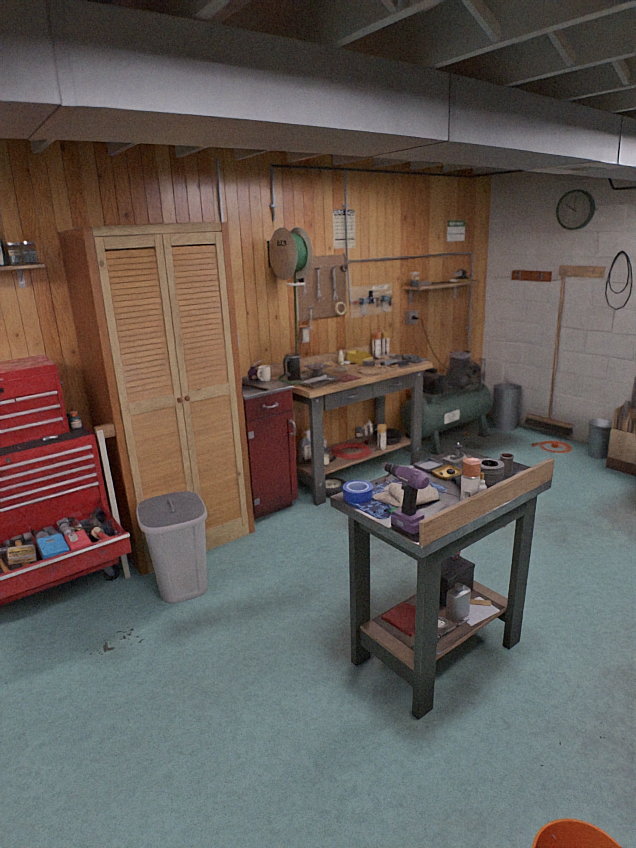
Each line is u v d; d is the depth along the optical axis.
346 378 3.804
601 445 4.397
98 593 3.001
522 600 2.411
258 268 3.704
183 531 2.762
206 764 1.970
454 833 1.688
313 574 3.101
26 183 2.754
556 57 1.709
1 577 2.217
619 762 1.884
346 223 4.022
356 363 4.267
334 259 4.038
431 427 4.590
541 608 2.721
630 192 4.001
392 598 2.862
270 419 3.526
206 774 1.930
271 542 3.451
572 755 1.927
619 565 3.030
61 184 2.854
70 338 3.081
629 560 3.070
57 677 2.405
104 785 1.895
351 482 2.174
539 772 1.873
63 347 3.069
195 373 3.048
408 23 1.670
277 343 3.949
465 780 1.863
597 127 2.262
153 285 2.780
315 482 3.831
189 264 2.869
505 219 4.908
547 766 1.893
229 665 2.450
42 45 1.031
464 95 1.748
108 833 1.727
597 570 2.998
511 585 2.360
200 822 1.759
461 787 1.839
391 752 1.988
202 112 1.256
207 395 3.122
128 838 1.711
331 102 1.457
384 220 4.273
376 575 3.065
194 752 2.020
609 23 1.557
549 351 4.868
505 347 5.235
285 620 2.732
